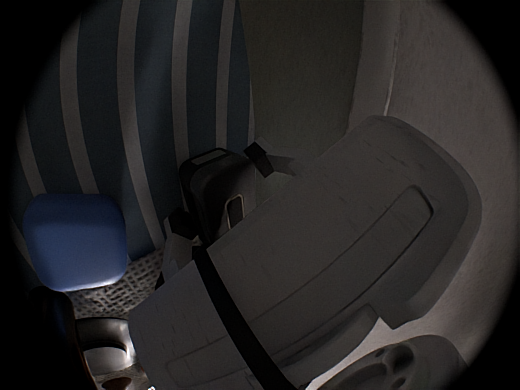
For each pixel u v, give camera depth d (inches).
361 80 5.04
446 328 4.83
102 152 2.96
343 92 5.88
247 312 2.39
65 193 2.47
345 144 3.06
